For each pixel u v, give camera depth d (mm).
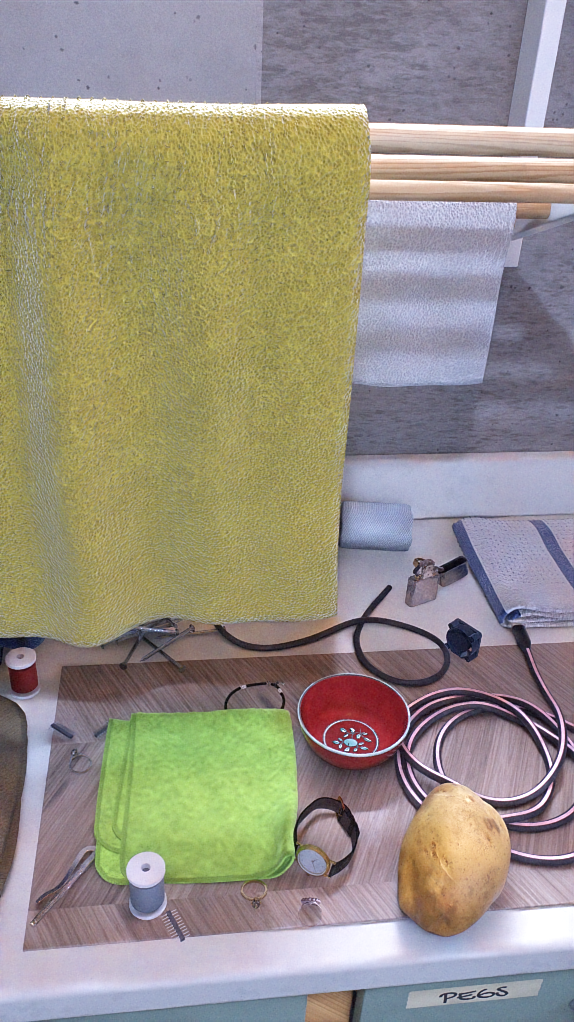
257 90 863
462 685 874
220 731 798
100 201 492
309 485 604
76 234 495
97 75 840
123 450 578
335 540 632
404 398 1064
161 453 586
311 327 543
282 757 773
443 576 982
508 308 1018
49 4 805
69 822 717
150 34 827
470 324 797
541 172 594
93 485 576
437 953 640
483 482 1118
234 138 483
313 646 919
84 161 477
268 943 639
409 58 865
